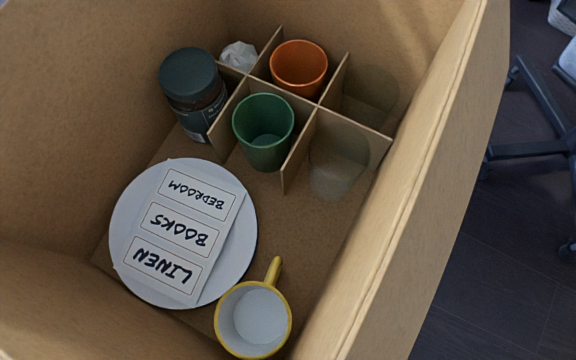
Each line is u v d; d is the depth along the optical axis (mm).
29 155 304
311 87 454
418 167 179
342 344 151
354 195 508
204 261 440
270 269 393
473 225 850
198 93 400
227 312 414
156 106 473
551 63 1020
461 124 215
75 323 237
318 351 192
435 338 765
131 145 459
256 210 500
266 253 481
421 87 394
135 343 273
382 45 427
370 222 267
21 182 306
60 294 274
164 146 530
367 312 153
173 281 430
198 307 440
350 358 152
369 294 156
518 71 938
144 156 500
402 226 165
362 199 507
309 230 492
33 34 252
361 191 510
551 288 797
